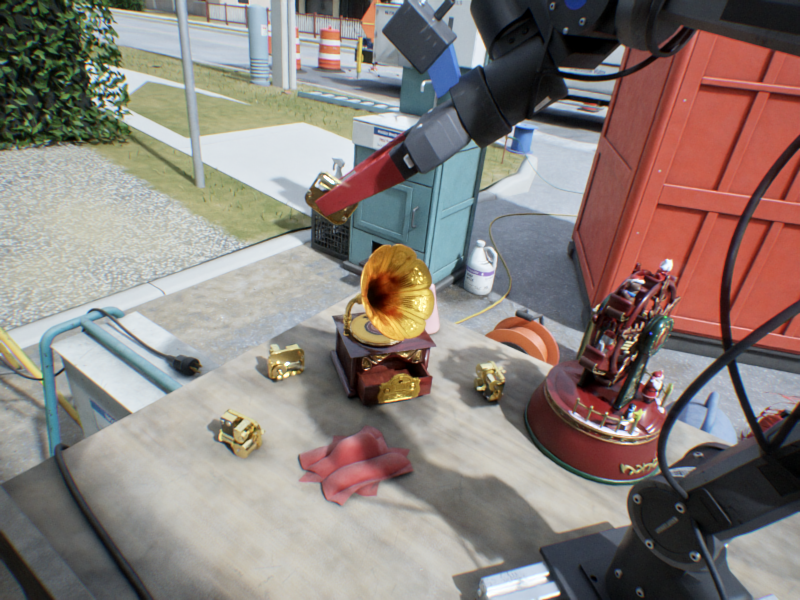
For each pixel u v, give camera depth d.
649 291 0.519
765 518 0.298
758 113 1.921
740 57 1.861
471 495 0.545
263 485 0.530
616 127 2.747
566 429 0.588
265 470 0.548
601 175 2.898
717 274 2.245
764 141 1.969
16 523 0.394
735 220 2.125
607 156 2.769
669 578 0.365
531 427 0.634
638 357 0.561
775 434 0.297
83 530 0.467
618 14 0.321
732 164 2.020
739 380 0.274
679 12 0.295
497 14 0.404
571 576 0.436
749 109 1.927
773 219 2.079
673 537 0.342
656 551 0.358
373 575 0.456
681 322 2.370
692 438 0.660
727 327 0.264
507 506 0.537
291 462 0.561
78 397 1.100
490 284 2.789
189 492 0.514
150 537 0.468
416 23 0.385
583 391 0.614
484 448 0.608
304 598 0.433
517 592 0.425
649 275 0.574
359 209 2.693
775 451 0.286
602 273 2.407
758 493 0.300
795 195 2.024
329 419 0.626
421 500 0.533
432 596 0.445
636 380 0.589
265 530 0.485
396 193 2.520
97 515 0.482
